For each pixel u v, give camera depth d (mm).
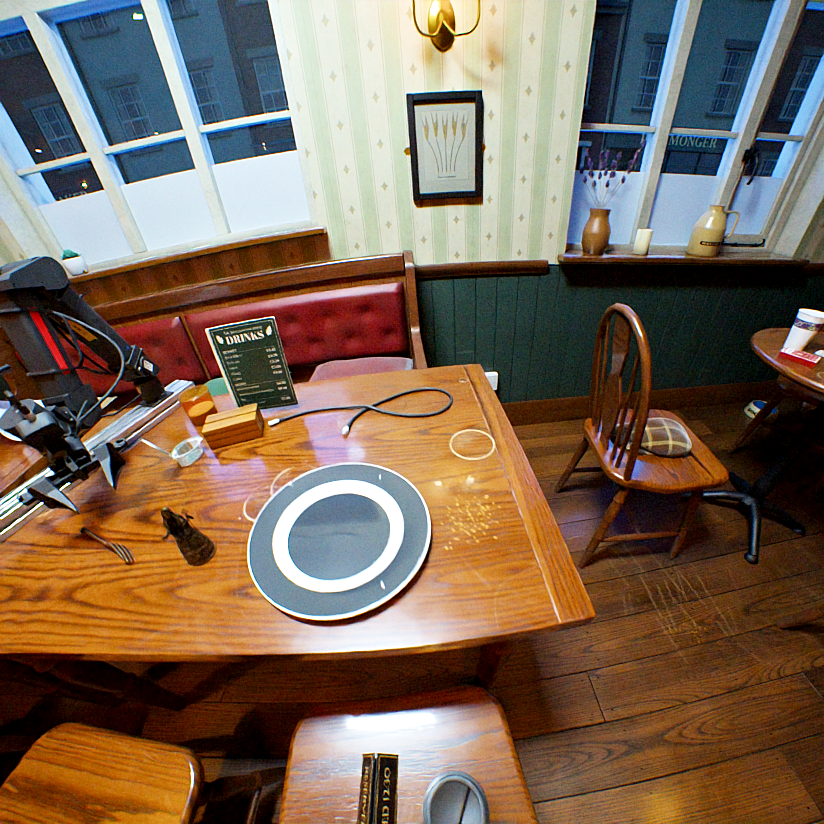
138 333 1225
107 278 1167
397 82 890
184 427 734
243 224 1231
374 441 642
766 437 1568
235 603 394
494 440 619
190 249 1137
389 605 389
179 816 394
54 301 482
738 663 810
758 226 1329
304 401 776
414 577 417
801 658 789
